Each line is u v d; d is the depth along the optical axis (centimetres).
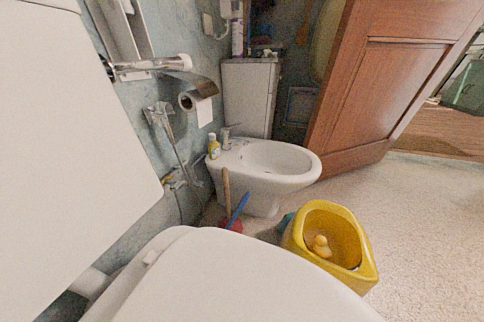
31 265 18.2
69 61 17.6
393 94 81.1
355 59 58.1
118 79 33.4
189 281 24.5
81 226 22.2
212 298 22.7
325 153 91.4
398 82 76.8
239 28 64.1
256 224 79.9
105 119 22.2
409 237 72.8
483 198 92.0
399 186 101.9
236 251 28.5
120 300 26.3
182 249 29.0
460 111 240.7
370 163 121.8
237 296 22.9
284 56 106.1
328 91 62.4
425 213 83.8
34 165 16.8
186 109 47.2
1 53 13.6
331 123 75.2
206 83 45.8
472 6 64.6
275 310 21.5
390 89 77.7
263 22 105.1
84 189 21.6
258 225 79.4
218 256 27.7
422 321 49.5
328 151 90.6
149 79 40.2
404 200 91.8
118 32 29.3
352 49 55.1
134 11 29.7
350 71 60.6
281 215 84.3
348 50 54.7
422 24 60.3
